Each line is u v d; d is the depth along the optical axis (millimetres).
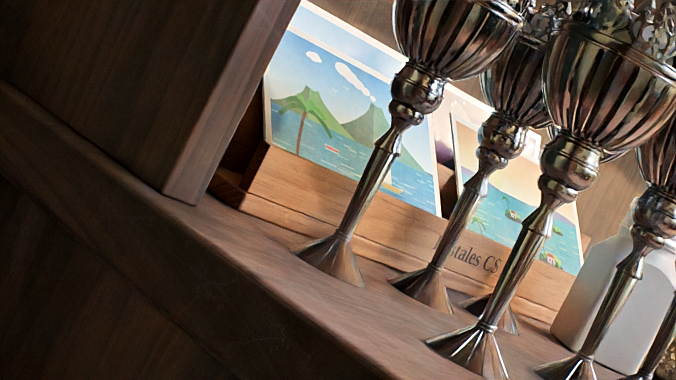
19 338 550
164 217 488
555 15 584
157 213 491
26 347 545
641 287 707
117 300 514
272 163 592
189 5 543
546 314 785
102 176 521
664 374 745
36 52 611
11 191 589
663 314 711
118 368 501
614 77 459
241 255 473
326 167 654
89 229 516
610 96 460
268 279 451
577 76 465
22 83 611
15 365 546
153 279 480
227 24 522
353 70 704
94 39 582
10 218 582
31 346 543
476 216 761
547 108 486
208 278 461
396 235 666
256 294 443
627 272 548
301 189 610
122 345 504
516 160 825
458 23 524
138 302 505
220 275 457
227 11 525
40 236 562
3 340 558
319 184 616
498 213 783
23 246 569
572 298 736
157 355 489
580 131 472
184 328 462
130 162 536
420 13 528
